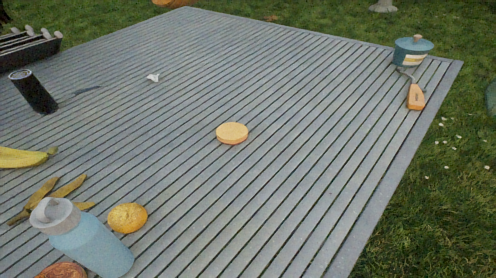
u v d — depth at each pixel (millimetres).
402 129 800
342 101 906
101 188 676
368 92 938
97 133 823
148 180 690
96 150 772
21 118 886
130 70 1091
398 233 1313
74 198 657
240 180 682
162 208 630
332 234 573
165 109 900
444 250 1214
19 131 840
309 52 1159
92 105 928
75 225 381
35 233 592
